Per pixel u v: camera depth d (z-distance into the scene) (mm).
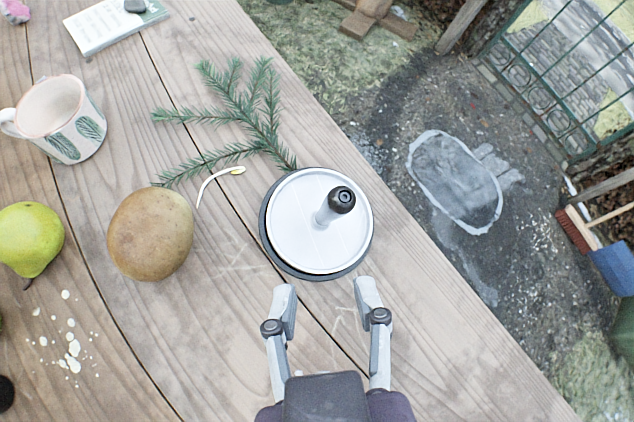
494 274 1253
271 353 111
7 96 234
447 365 301
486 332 336
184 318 235
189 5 403
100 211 243
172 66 347
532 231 1451
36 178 222
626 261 1327
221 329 244
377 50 1642
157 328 221
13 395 132
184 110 328
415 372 287
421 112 1534
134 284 229
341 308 296
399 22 1771
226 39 398
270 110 346
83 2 332
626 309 1383
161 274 210
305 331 272
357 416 57
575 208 1677
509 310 1195
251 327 256
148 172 281
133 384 188
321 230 299
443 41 1770
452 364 303
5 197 198
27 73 256
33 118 209
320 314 286
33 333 165
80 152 238
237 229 294
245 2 1476
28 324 166
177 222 222
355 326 291
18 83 246
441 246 1226
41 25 288
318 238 296
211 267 267
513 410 295
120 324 207
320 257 289
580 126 1589
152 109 312
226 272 271
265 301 272
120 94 303
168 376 204
